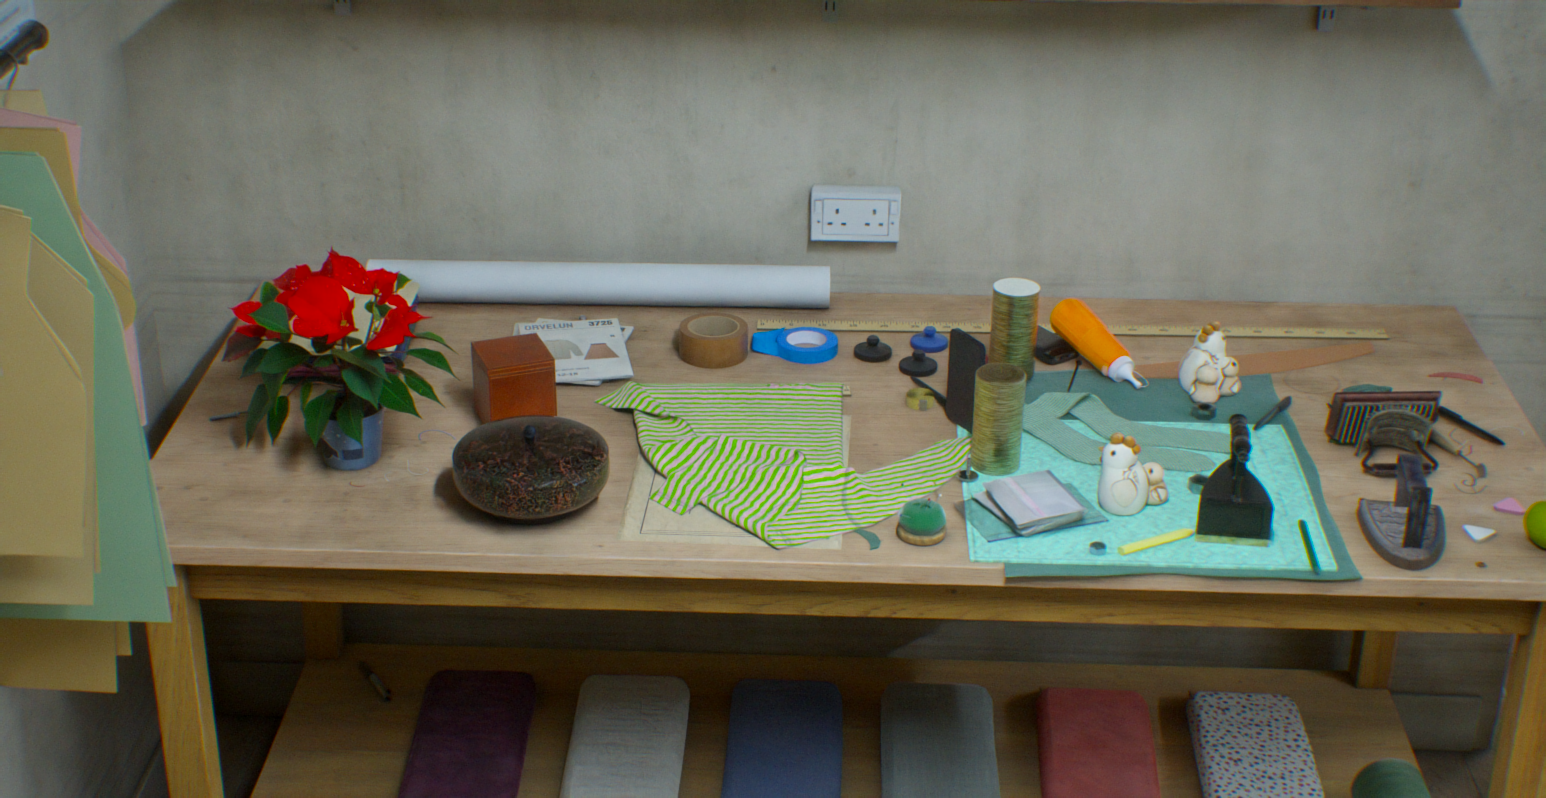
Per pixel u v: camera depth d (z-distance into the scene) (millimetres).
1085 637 3946
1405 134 3495
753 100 3519
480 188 3609
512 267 3556
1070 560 2838
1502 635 3905
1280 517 2943
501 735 3612
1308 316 3557
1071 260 3618
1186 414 3231
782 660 3907
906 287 3654
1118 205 3571
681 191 3595
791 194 3588
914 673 3871
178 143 3597
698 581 2923
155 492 2447
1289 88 3469
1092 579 2831
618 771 3523
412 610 3986
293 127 3576
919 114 3517
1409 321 3540
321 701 3784
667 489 3002
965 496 2993
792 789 3481
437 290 3554
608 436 3160
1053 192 3566
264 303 3042
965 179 3563
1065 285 3639
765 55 3484
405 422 3198
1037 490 2930
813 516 2943
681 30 3472
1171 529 2912
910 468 3070
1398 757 3648
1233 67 3458
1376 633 3781
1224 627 3924
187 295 3721
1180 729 3719
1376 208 3553
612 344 3404
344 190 3621
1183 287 3631
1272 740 3609
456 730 3624
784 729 3631
